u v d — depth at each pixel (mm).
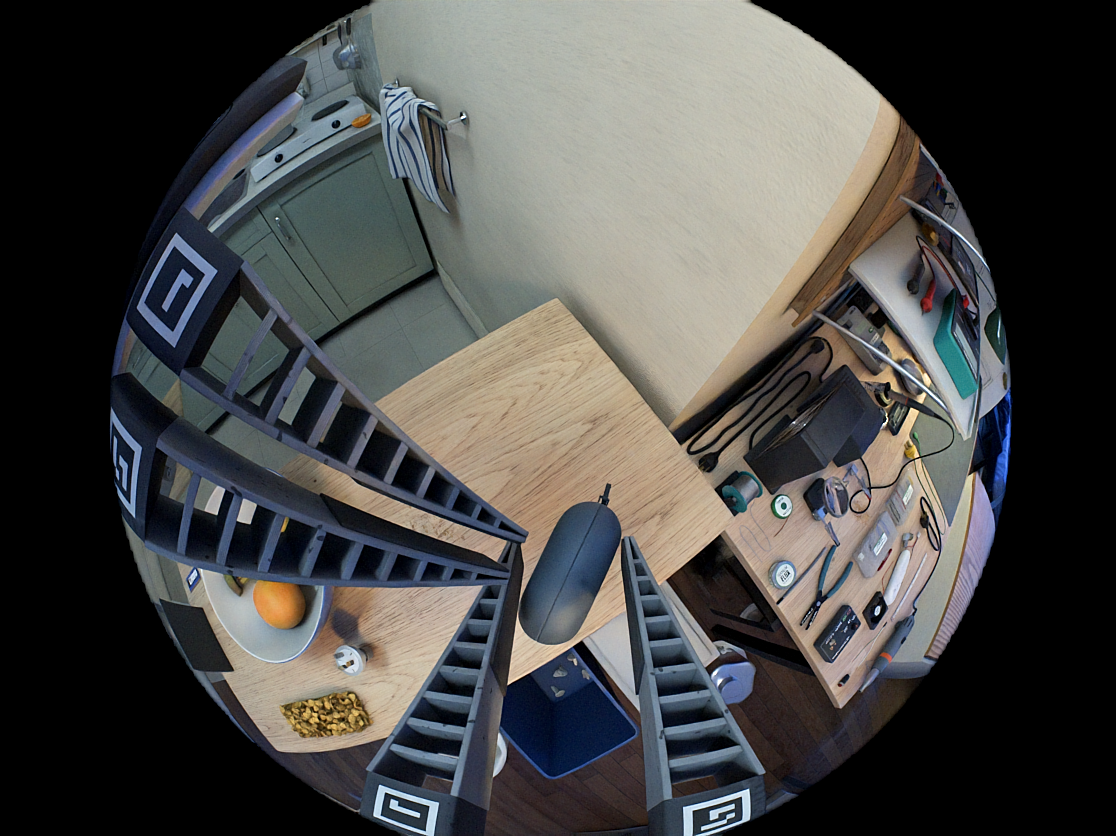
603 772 928
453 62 384
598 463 465
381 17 393
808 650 467
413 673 359
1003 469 833
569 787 895
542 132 357
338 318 1475
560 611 120
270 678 323
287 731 282
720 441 614
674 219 287
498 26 256
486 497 447
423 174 714
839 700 409
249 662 326
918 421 633
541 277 629
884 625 460
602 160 312
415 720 65
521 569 141
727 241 252
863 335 678
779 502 562
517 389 502
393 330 1608
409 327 1613
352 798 699
